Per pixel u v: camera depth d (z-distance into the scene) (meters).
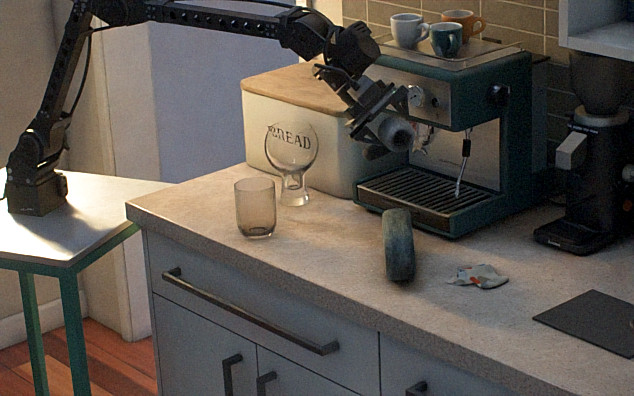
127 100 4.003
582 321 2.190
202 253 2.688
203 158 4.592
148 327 4.253
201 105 4.534
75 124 4.146
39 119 2.824
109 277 4.239
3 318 4.213
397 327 2.256
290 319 2.523
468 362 2.147
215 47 4.516
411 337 2.236
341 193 2.754
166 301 2.840
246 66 4.622
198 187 2.863
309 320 2.479
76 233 2.789
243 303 2.626
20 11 4.004
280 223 2.656
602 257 2.431
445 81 2.435
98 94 3.970
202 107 4.539
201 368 2.807
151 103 4.063
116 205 2.926
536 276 2.371
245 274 2.594
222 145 4.633
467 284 2.356
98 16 2.635
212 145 4.605
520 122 2.564
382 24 2.997
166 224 2.711
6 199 2.993
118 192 2.999
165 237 2.776
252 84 2.890
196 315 2.766
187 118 4.508
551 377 2.035
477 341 2.156
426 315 2.252
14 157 2.860
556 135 2.704
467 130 2.505
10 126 4.073
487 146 2.586
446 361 2.225
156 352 2.929
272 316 2.564
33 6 4.029
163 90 4.417
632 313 2.207
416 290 2.344
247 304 2.616
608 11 2.163
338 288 2.367
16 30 4.010
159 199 2.808
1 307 4.199
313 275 2.422
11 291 4.210
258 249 2.542
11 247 2.736
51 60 4.114
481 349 2.131
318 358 2.490
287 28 2.452
